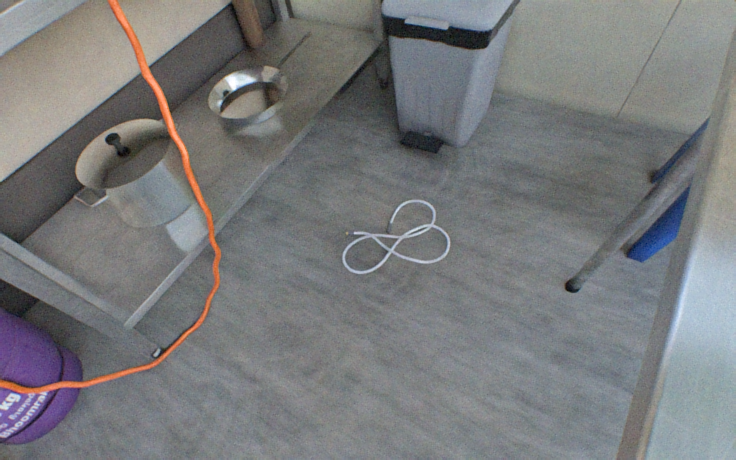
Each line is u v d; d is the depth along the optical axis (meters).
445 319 1.021
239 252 1.248
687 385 0.212
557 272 1.043
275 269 1.191
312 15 1.661
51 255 1.093
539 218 1.142
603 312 0.967
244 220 1.318
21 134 1.067
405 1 1.035
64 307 0.785
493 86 1.316
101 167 0.969
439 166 1.312
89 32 1.107
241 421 0.962
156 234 1.074
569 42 1.204
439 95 1.199
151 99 1.319
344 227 1.236
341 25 1.619
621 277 1.008
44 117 1.096
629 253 1.031
